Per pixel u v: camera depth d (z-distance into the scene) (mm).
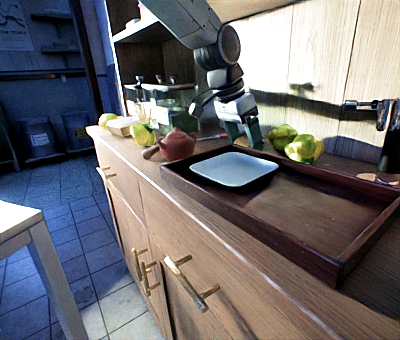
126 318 1047
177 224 437
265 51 615
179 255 474
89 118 3259
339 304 200
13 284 1265
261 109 678
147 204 572
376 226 249
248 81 691
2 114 2855
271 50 599
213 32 414
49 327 1032
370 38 424
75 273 1309
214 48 434
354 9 433
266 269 240
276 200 350
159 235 556
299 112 580
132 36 832
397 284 215
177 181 409
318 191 367
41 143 2929
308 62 528
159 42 1032
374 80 436
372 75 436
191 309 529
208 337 483
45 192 2292
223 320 378
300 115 580
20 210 380
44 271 396
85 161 3088
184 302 560
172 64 1027
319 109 536
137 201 649
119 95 1497
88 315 1072
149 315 1054
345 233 273
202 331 505
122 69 996
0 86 2884
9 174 2809
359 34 436
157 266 656
